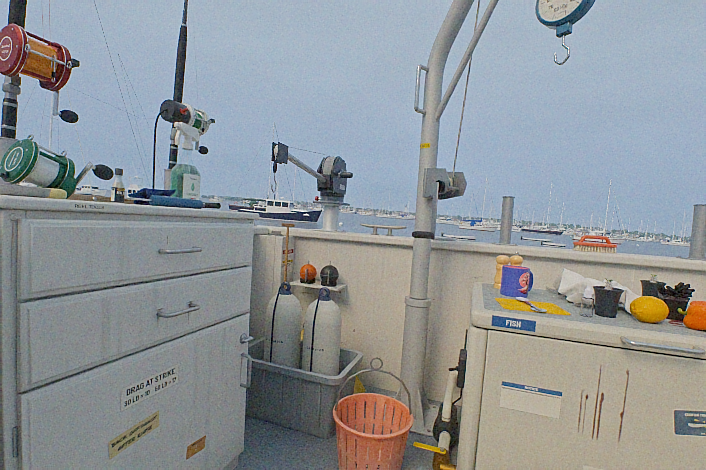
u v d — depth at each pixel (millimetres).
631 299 1014
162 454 802
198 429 910
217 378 969
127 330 698
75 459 613
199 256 873
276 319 1469
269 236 1818
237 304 1031
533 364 912
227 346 1001
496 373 943
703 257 1364
